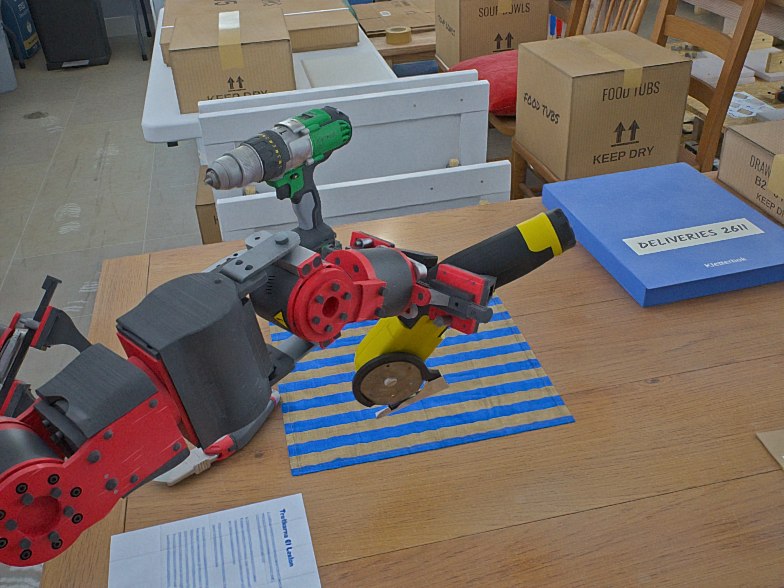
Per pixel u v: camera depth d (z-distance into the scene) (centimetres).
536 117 211.1
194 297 49.3
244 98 153.3
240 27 182.4
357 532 71.4
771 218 117.4
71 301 251.8
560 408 84.0
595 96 191.2
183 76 171.9
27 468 41.4
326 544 70.4
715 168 268.9
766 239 105.8
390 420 83.7
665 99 196.9
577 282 105.1
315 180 159.4
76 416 43.8
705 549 67.9
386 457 79.1
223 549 70.5
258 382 52.3
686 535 69.3
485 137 161.2
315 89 155.8
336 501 74.6
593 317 98.1
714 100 200.2
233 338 49.0
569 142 196.1
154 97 187.3
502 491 74.6
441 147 161.2
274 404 85.5
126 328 48.1
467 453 79.1
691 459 76.9
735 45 192.4
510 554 68.5
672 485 74.2
